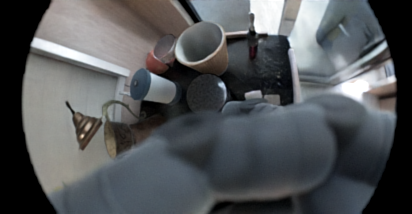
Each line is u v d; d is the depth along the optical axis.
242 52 0.255
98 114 0.197
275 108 0.055
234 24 0.577
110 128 0.193
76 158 0.101
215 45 0.244
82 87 0.144
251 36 0.161
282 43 0.218
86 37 0.124
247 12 0.452
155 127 0.266
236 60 0.259
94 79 0.178
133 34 0.291
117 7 0.179
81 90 0.141
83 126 0.098
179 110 0.301
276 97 0.207
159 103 0.331
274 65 0.224
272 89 0.223
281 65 0.218
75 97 0.124
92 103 0.178
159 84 0.223
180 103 0.302
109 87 0.231
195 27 0.189
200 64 0.173
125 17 0.230
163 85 0.236
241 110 0.075
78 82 0.129
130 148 0.188
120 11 0.199
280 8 0.956
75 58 0.096
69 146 0.090
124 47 0.271
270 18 1.014
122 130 0.178
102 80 0.205
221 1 0.401
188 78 0.301
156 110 0.333
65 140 0.082
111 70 0.210
